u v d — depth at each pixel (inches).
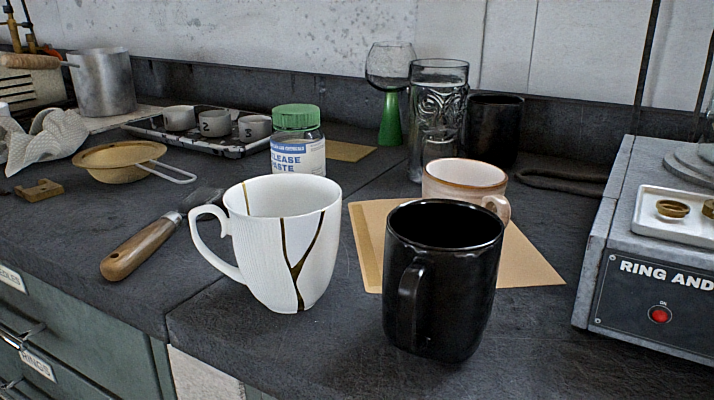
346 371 14.03
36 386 29.17
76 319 22.74
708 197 15.49
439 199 15.18
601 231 13.97
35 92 42.71
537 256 19.82
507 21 31.03
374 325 15.92
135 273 18.81
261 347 14.96
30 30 54.02
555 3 29.30
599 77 29.47
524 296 17.35
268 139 32.14
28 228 22.32
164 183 27.35
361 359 14.47
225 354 15.36
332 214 15.05
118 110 40.30
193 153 32.20
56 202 25.01
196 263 19.49
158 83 48.05
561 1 29.10
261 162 30.51
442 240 15.67
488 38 31.98
